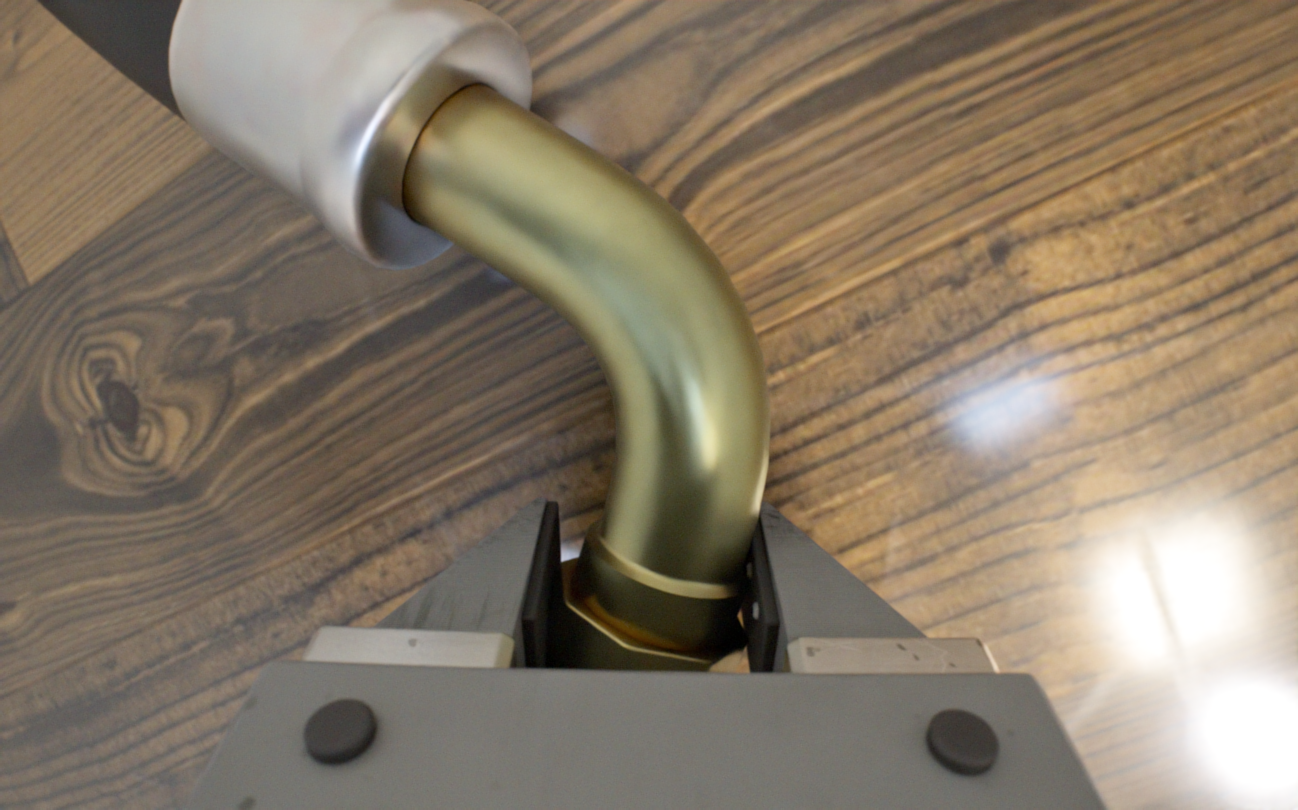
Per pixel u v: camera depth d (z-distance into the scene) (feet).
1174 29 0.369
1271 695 0.410
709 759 0.203
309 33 0.318
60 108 0.507
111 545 0.557
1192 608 0.412
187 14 0.326
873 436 0.433
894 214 0.412
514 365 0.469
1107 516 0.414
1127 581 0.417
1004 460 0.421
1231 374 0.390
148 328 0.519
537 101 0.441
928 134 0.402
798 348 0.434
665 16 0.419
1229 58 0.366
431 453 0.490
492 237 0.348
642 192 0.346
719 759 0.203
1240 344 0.387
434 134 0.340
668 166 0.432
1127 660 0.424
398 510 0.501
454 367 0.477
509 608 0.329
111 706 0.585
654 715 0.216
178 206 0.499
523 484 0.480
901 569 0.442
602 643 0.352
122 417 0.536
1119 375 0.402
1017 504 0.423
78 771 0.606
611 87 0.431
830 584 0.349
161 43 0.339
